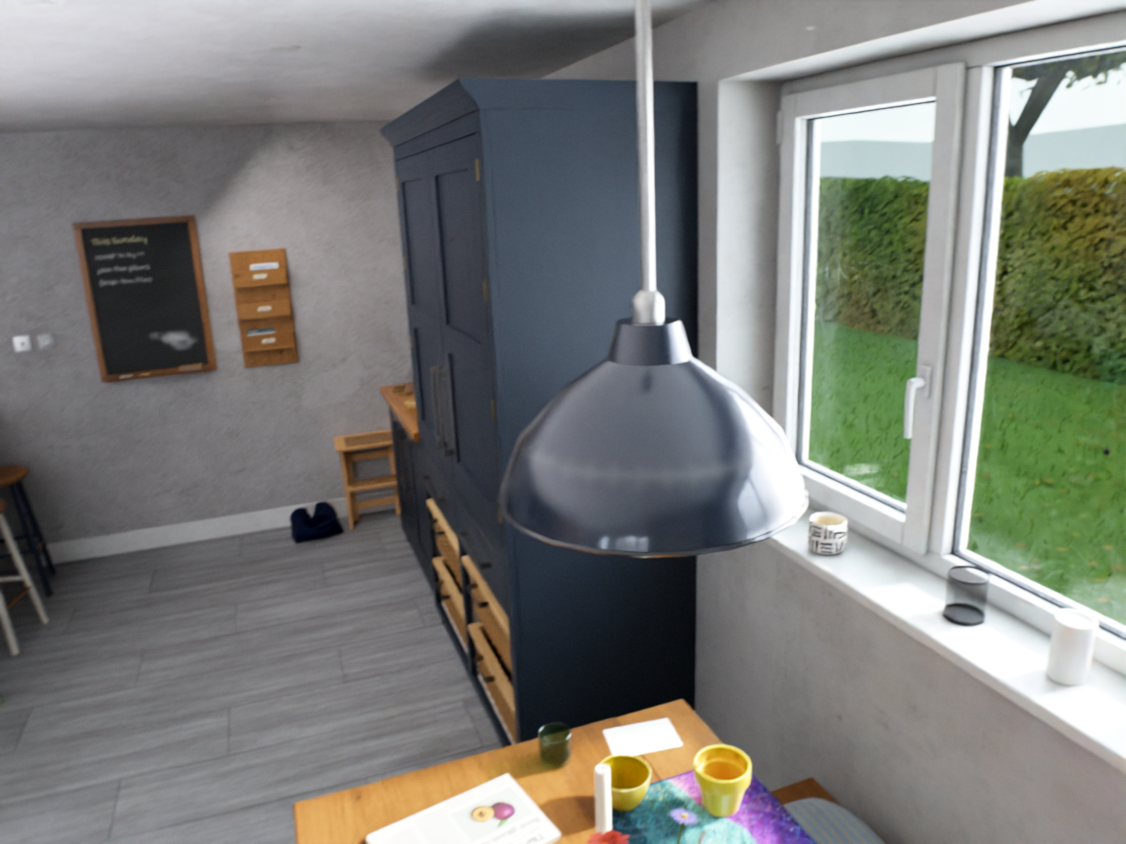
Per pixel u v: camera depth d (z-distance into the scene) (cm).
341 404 478.0
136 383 434.0
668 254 217.8
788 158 204.0
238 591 401.3
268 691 316.2
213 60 240.0
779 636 208.8
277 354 456.3
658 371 72.2
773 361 226.7
